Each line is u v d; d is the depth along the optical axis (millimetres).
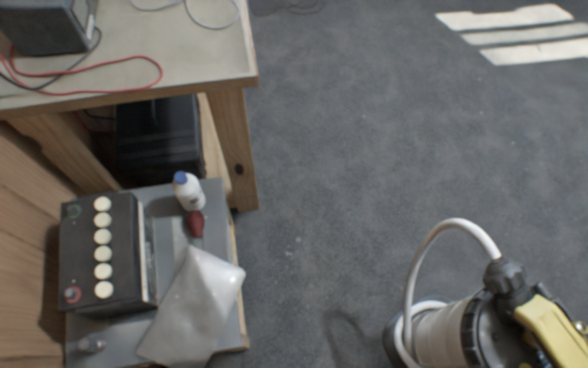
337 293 1516
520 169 1769
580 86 1984
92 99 823
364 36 2052
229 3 934
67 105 823
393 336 1439
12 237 857
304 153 1758
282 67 1948
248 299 1494
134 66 848
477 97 1922
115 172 1510
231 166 1251
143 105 1379
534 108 1913
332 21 2086
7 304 806
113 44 871
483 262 1588
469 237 1629
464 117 1871
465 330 908
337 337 1452
